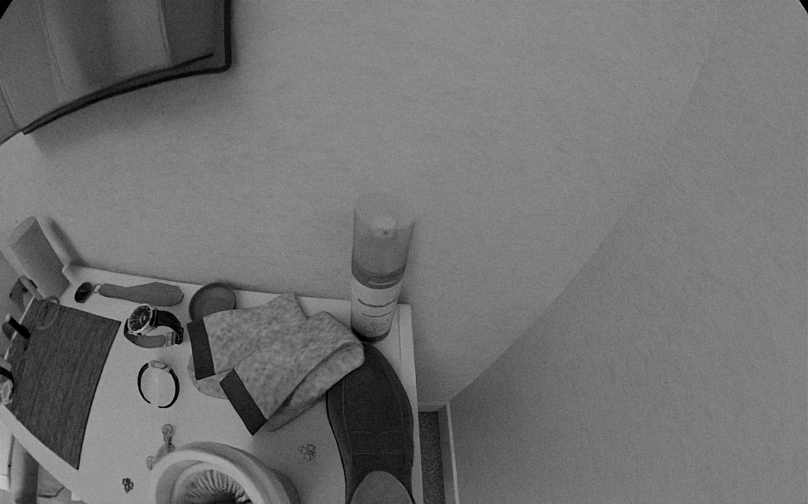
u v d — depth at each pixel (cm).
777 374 6.4
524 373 47.9
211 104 17.4
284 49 15.3
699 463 11.2
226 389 23.8
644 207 24.6
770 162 7.7
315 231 29.3
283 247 30.8
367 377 25.9
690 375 16.1
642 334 23.7
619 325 27.6
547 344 42.4
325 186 25.2
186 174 22.0
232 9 11.9
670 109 17.2
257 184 24.2
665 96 16.4
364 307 27.2
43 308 19.5
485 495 50.6
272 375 25.4
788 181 6.2
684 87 14.9
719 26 7.6
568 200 27.1
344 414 22.3
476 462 59.6
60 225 22.2
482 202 27.4
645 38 12.7
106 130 15.5
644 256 24.6
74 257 28.1
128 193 21.9
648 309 23.4
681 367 17.4
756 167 9.4
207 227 27.5
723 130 12.3
